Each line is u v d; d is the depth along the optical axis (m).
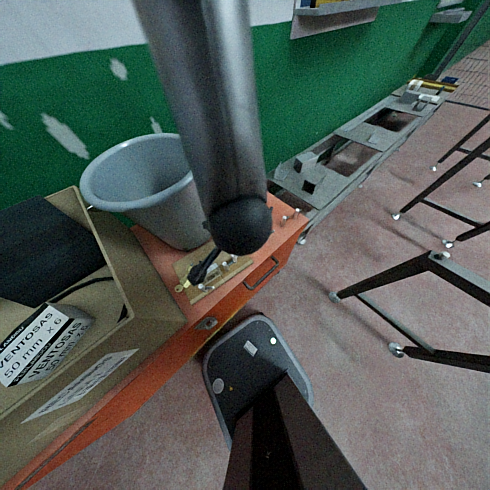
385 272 0.592
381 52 1.251
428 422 0.706
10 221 0.357
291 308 0.977
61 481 0.650
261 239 0.139
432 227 1.268
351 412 0.730
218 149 0.093
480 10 1.711
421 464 0.645
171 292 0.459
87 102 0.423
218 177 0.105
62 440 0.310
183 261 0.506
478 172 1.613
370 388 0.772
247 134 0.096
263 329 0.707
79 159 0.480
